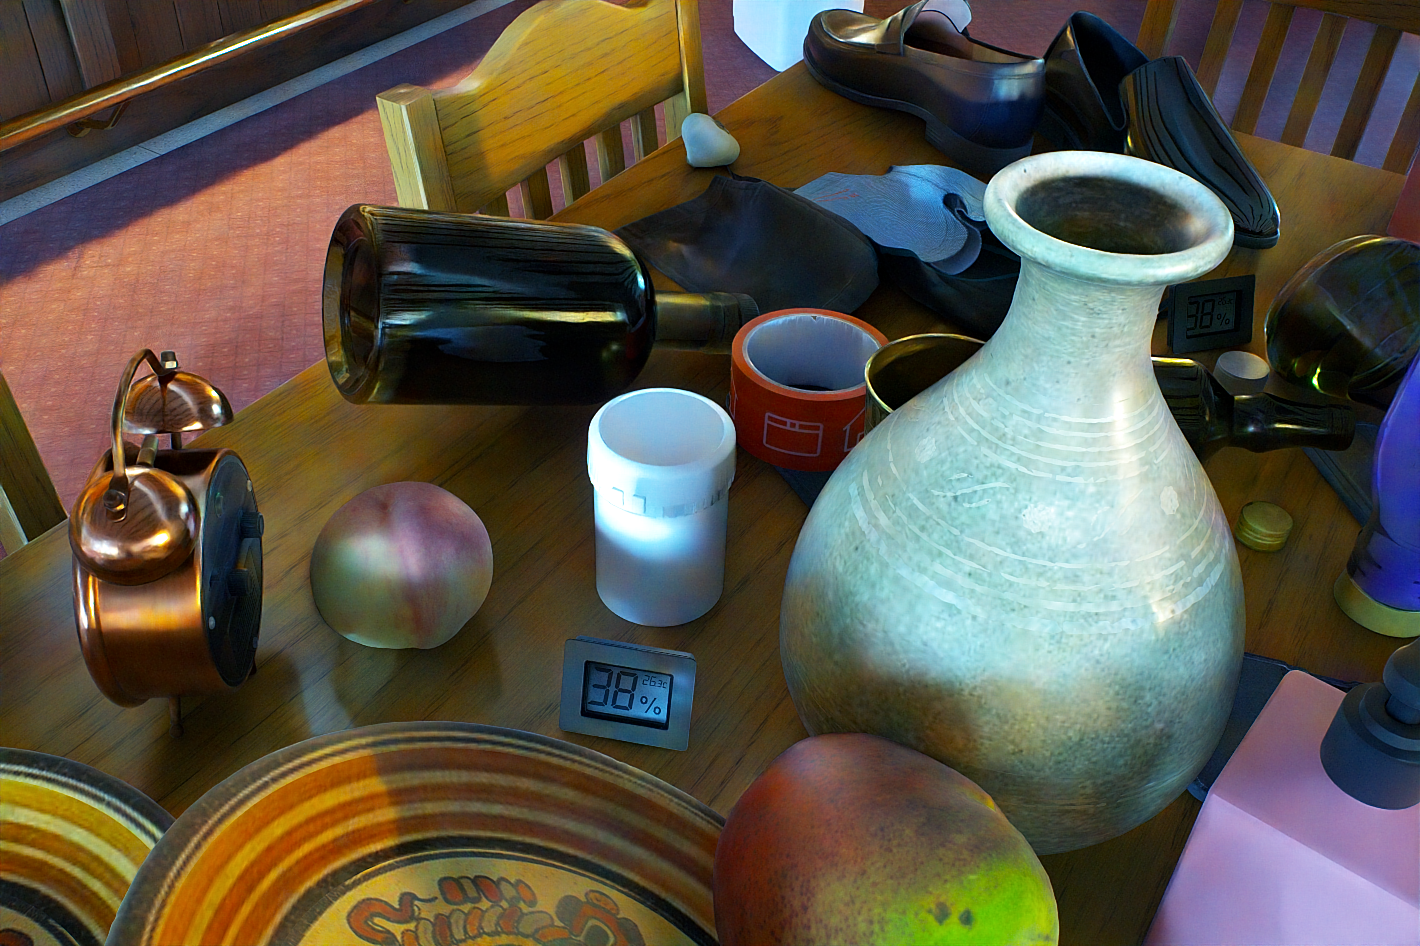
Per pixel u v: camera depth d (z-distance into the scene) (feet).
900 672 1.577
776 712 2.053
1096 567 1.497
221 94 9.223
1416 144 4.522
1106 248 1.524
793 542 2.359
